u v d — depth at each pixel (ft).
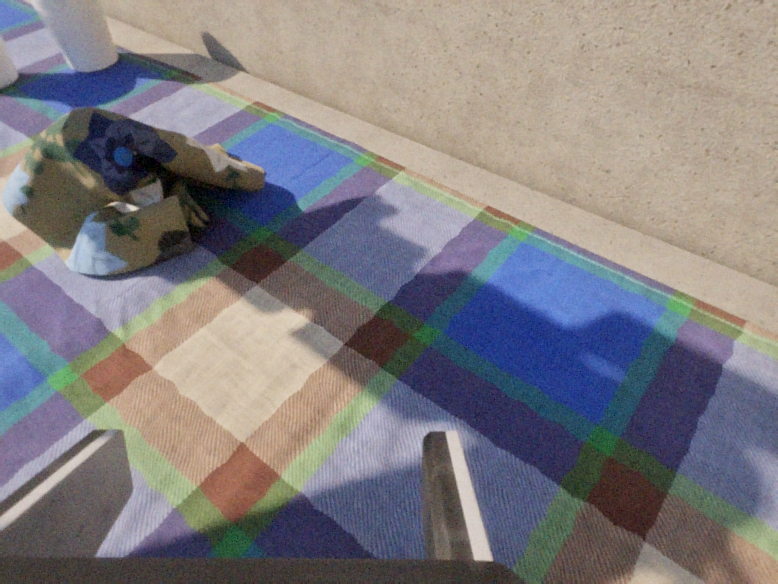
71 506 0.381
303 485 0.779
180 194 1.116
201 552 0.723
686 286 1.011
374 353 0.929
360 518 0.745
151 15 1.831
